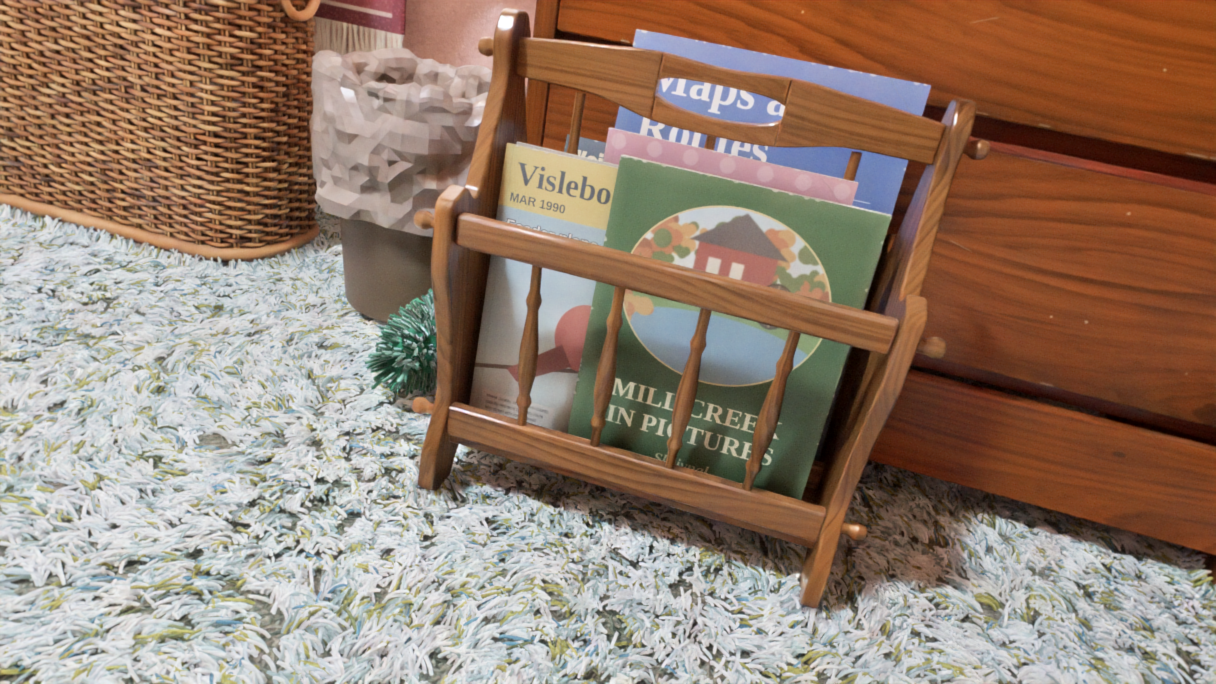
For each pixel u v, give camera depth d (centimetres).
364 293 105.6
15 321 91.7
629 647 63.6
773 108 73.0
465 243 63.5
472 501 76.3
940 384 83.1
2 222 116.1
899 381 58.3
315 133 96.8
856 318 58.0
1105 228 73.1
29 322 92.1
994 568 81.7
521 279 71.2
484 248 63.2
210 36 101.6
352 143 92.7
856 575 76.3
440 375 71.8
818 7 71.5
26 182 116.9
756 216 63.7
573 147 68.9
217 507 69.4
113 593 59.8
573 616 65.2
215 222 112.4
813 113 62.6
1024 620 74.8
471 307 71.8
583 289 70.2
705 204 64.3
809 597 68.5
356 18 120.3
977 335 79.9
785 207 63.0
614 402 71.4
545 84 80.4
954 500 93.0
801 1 71.7
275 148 113.0
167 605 59.4
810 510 67.7
